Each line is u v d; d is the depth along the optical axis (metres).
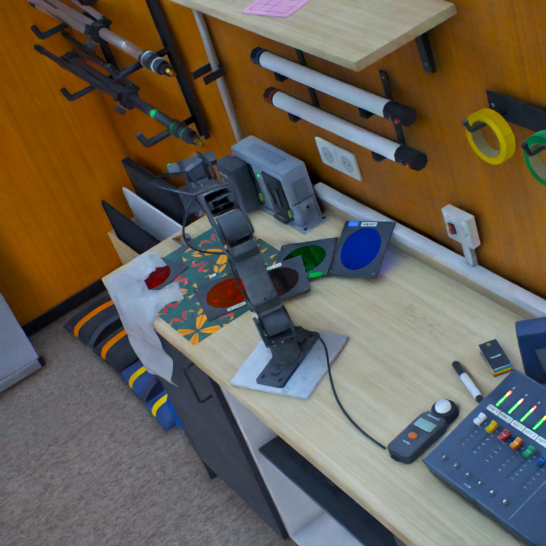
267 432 3.063
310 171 3.173
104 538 3.655
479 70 2.213
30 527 3.791
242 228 2.479
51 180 4.453
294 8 2.311
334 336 2.698
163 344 3.121
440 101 2.396
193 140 3.432
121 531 3.658
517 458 2.161
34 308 4.640
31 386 4.401
